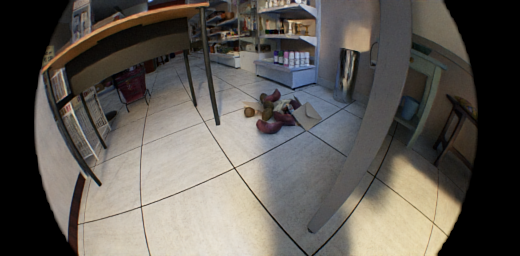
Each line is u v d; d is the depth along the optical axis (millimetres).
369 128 170
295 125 945
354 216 408
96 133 664
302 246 358
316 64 1489
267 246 372
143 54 664
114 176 562
